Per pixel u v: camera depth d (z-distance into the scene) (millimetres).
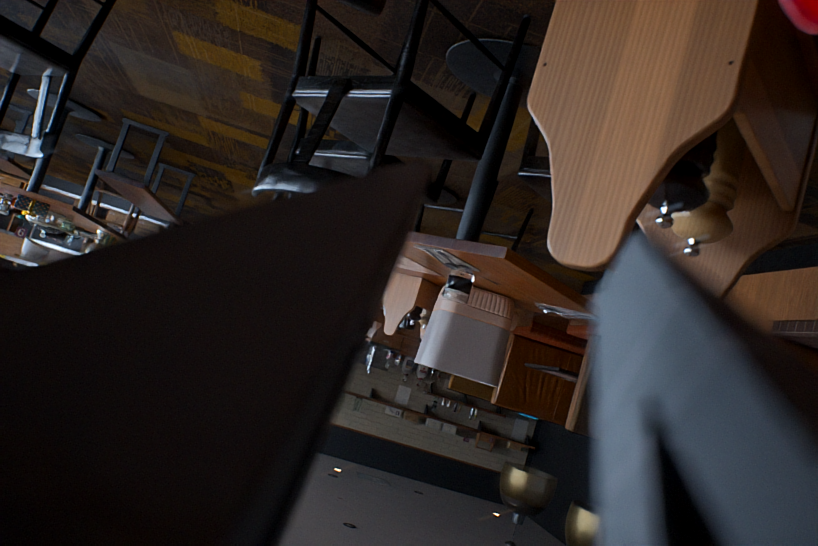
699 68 501
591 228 513
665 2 530
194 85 3922
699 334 62
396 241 61
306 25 2085
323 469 9543
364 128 2135
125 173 7850
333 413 66
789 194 651
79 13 3355
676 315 66
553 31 577
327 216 55
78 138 6457
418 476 11066
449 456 11162
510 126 2544
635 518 64
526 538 9052
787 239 3482
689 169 583
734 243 694
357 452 10933
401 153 2277
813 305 3280
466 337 2519
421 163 76
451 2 2252
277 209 53
